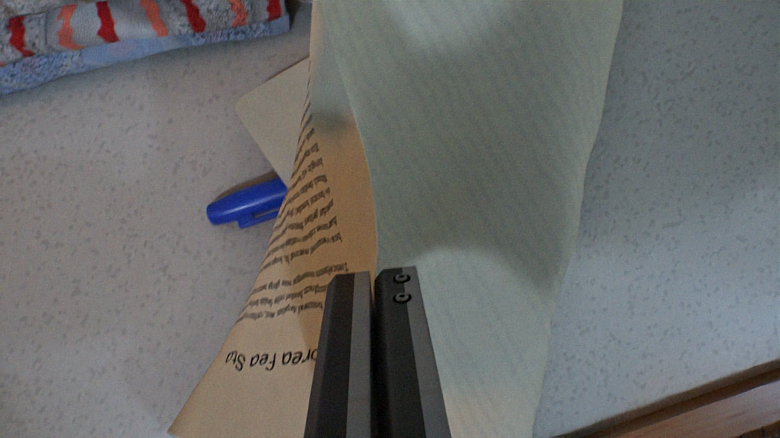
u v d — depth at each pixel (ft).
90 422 0.620
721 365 0.634
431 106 0.554
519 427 0.556
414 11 0.531
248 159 0.631
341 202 0.409
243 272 0.627
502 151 0.534
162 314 0.624
